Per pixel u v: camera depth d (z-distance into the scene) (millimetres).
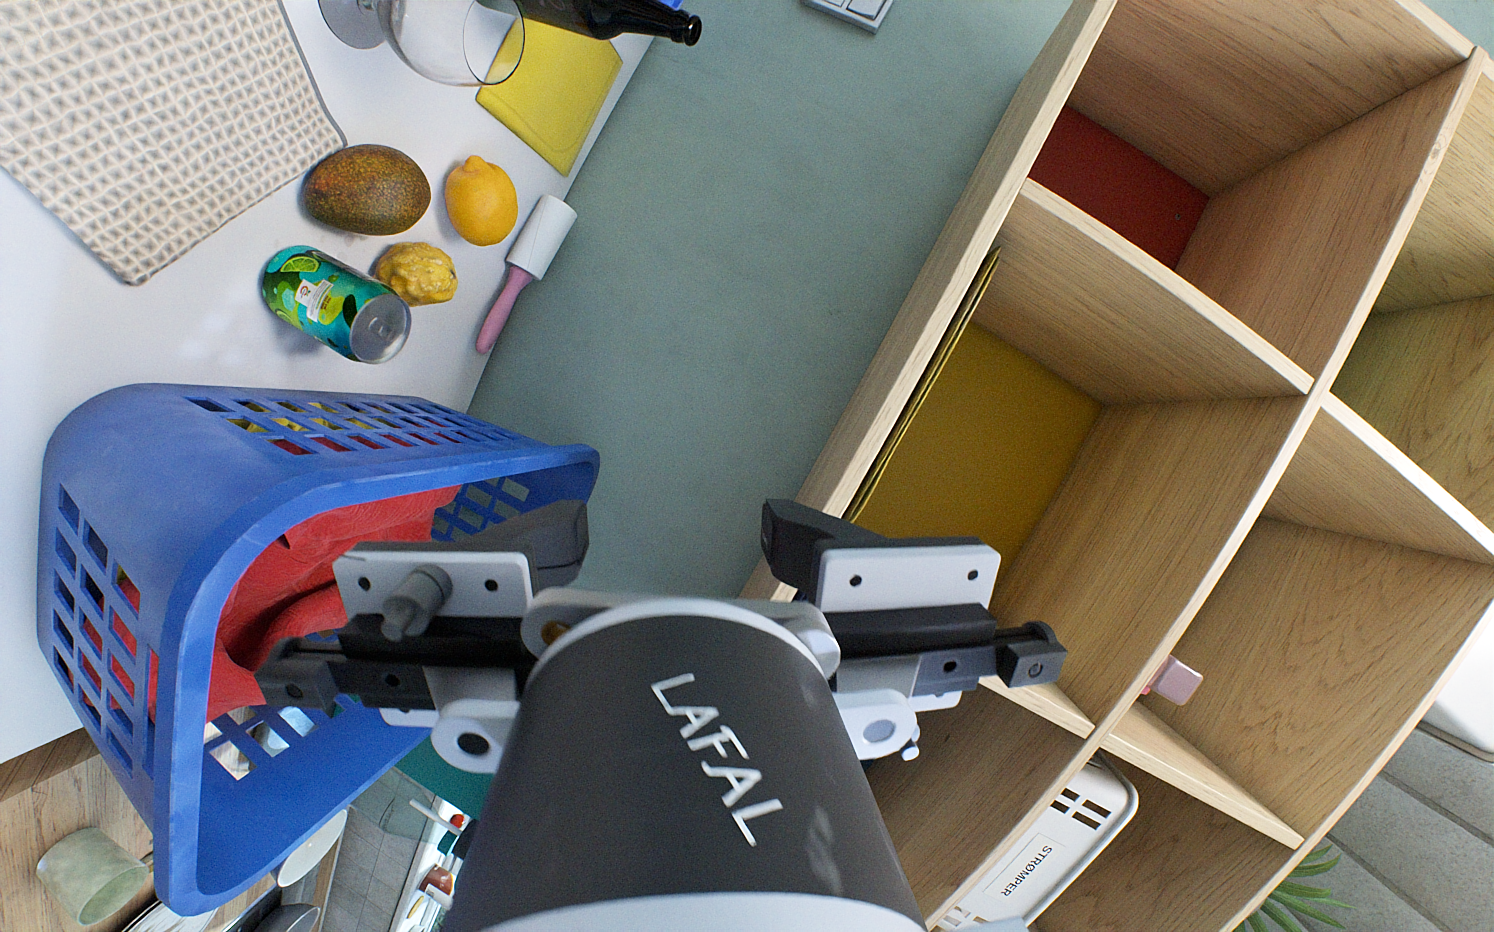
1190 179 508
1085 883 538
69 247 201
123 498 208
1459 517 289
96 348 237
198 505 206
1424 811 432
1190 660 571
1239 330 298
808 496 498
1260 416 334
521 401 685
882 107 563
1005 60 530
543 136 508
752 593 519
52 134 167
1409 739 481
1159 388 442
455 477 333
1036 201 305
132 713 222
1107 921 482
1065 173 536
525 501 649
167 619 172
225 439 247
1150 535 405
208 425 254
